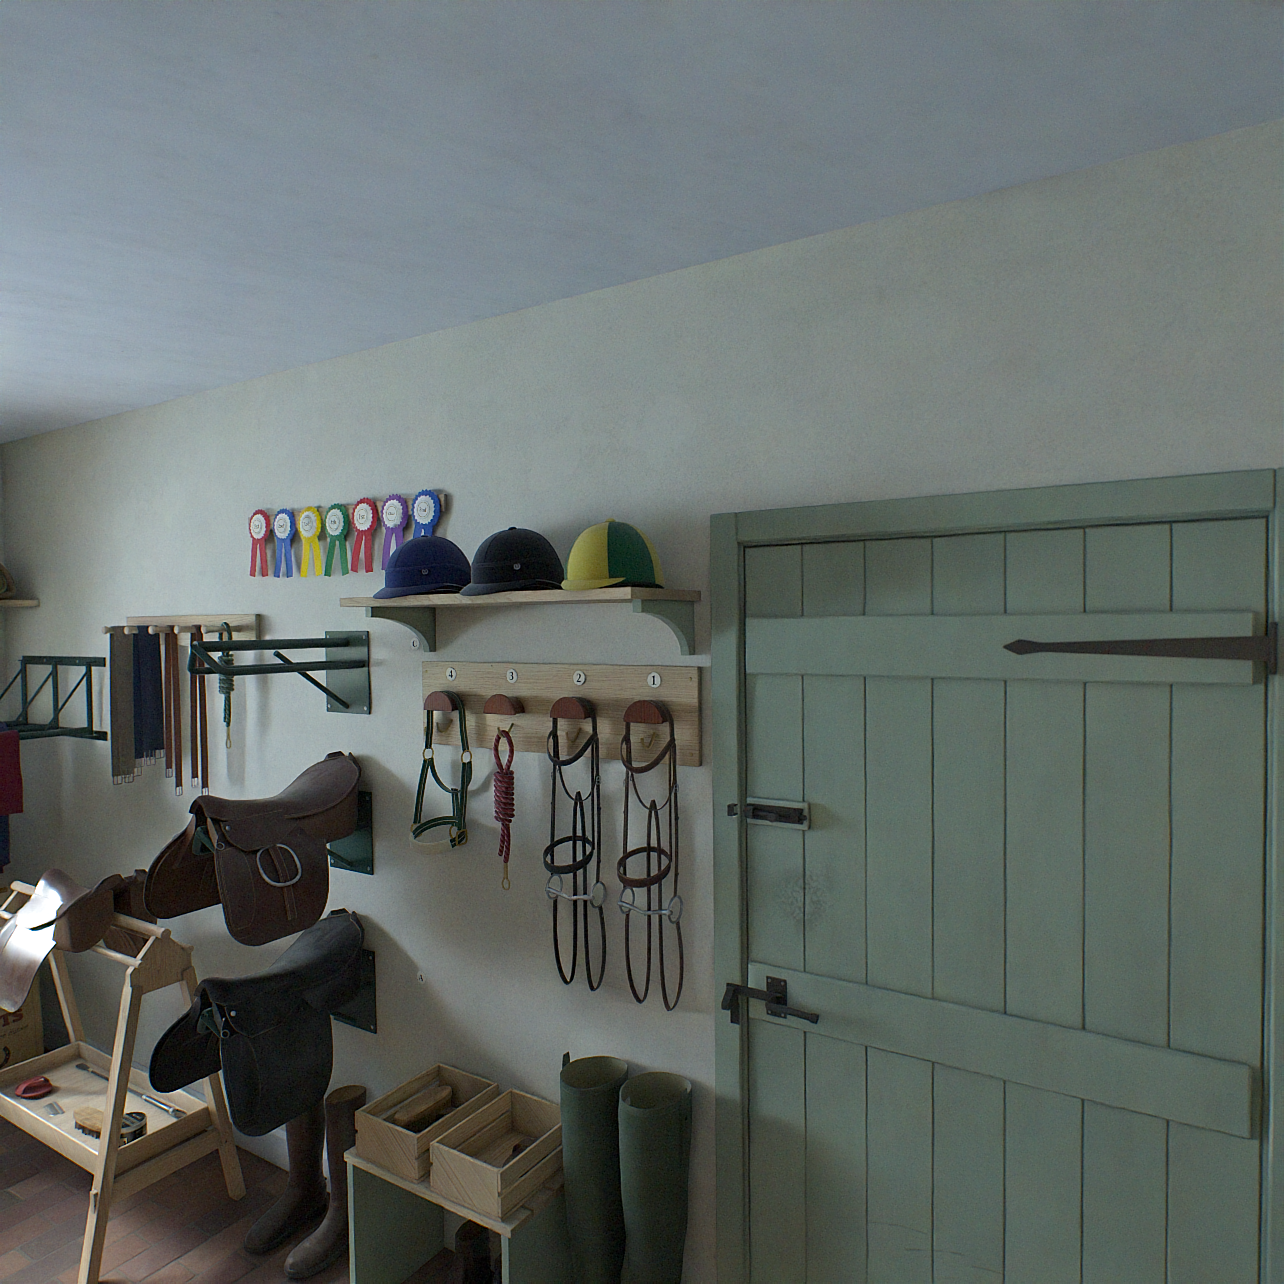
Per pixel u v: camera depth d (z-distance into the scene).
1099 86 1.409
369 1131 2.323
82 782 3.720
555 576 2.157
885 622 1.873
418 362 2.608
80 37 1.260
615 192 1.747
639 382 2.205
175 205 1.774
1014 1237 1.786
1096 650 1.659
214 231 1.894
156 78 1.359
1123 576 1.652
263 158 1.600
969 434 1.792
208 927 3.258
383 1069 2.773
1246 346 1.541
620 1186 2.161
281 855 2.434
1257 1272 1.568
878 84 1.400
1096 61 1.345
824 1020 1.970
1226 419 1.560
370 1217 2.408
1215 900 1.588
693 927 2.165
